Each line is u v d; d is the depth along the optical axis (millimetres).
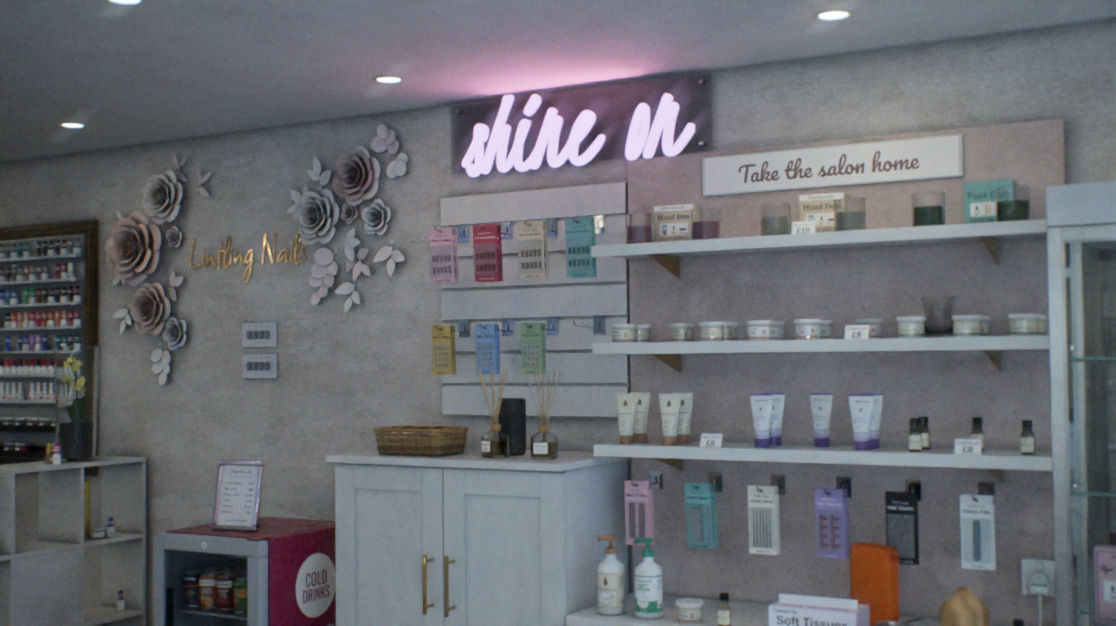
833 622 3046
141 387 4783
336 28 3162
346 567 3770
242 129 4520
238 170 4569
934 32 3263
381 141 4240
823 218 3402
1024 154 3209
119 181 4867
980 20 3151
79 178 4977
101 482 4877
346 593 3768
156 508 4730
